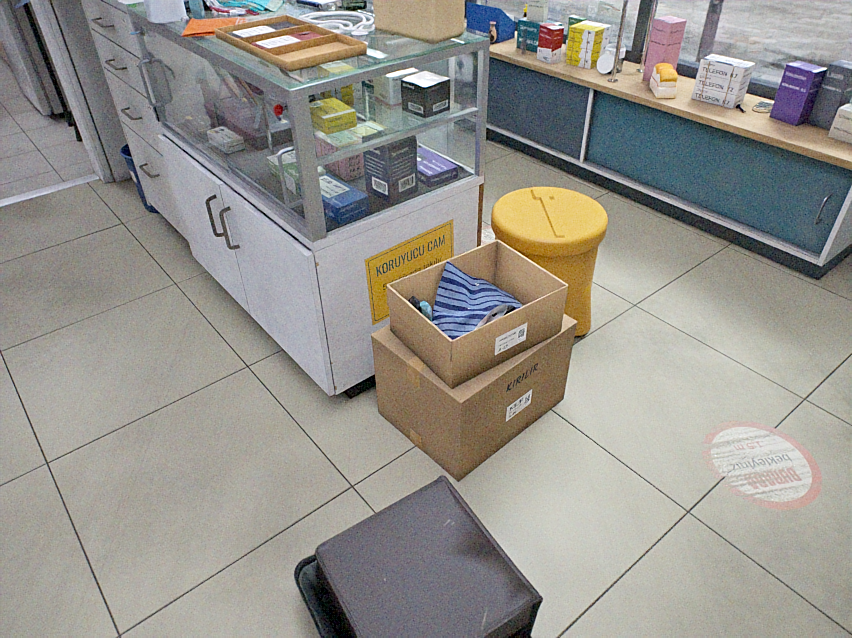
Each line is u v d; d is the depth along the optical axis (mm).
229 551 1492
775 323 2121
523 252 1879
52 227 2718
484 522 1541
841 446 1705
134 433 1788
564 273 1896
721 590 1395
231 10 1692
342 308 1629
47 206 2871
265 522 1552
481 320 1478
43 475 1676
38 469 1692
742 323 2124
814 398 1847
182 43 1603
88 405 1877
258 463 1695
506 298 1671
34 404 1884
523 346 1568
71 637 1339
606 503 1577
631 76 2714
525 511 1563
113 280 2392
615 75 2652
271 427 1795
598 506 1570
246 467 1686
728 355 2000
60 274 2431
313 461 1697
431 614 1164
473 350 1452
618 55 2600
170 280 2385
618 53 2595
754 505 1565
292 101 1259
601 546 1484
